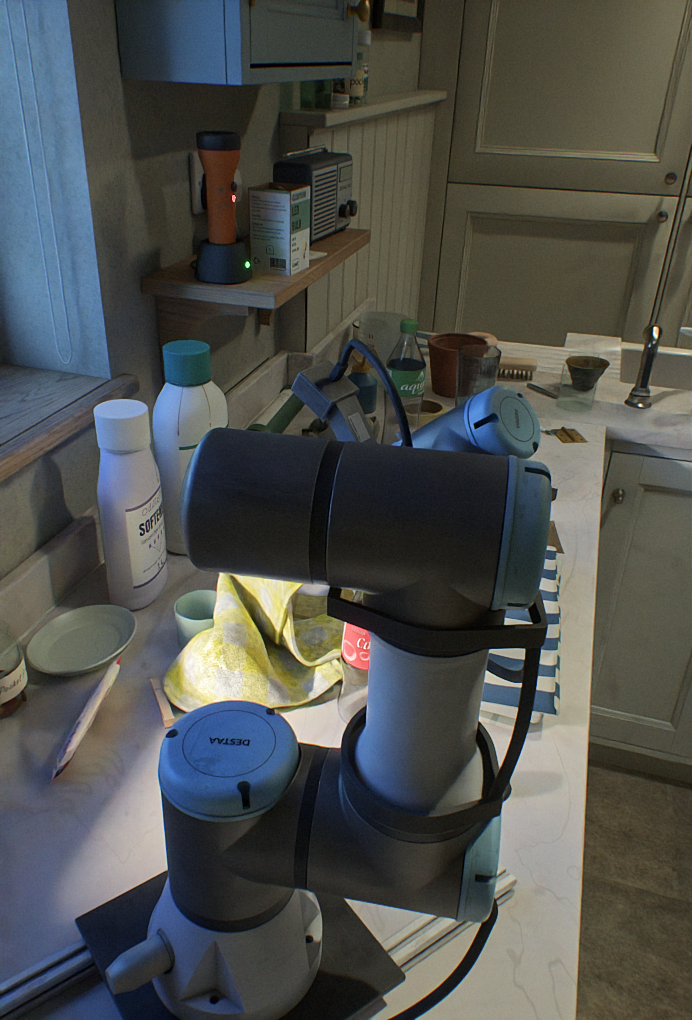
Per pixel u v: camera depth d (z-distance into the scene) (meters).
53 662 0.955
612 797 2.014
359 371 1.628
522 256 2.693
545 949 0.675
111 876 0.720
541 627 0.402
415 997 0.638
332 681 0.913
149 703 0.906
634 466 1.678
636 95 2.408
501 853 0.753
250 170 1.467
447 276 2.776
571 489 1.391
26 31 0.938
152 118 1.132
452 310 2.823
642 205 2.519
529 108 2.497
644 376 1.685
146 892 0.677
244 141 1.424
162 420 1.075
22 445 0.939
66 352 1.137
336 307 1.905
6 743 0.851
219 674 0.868
